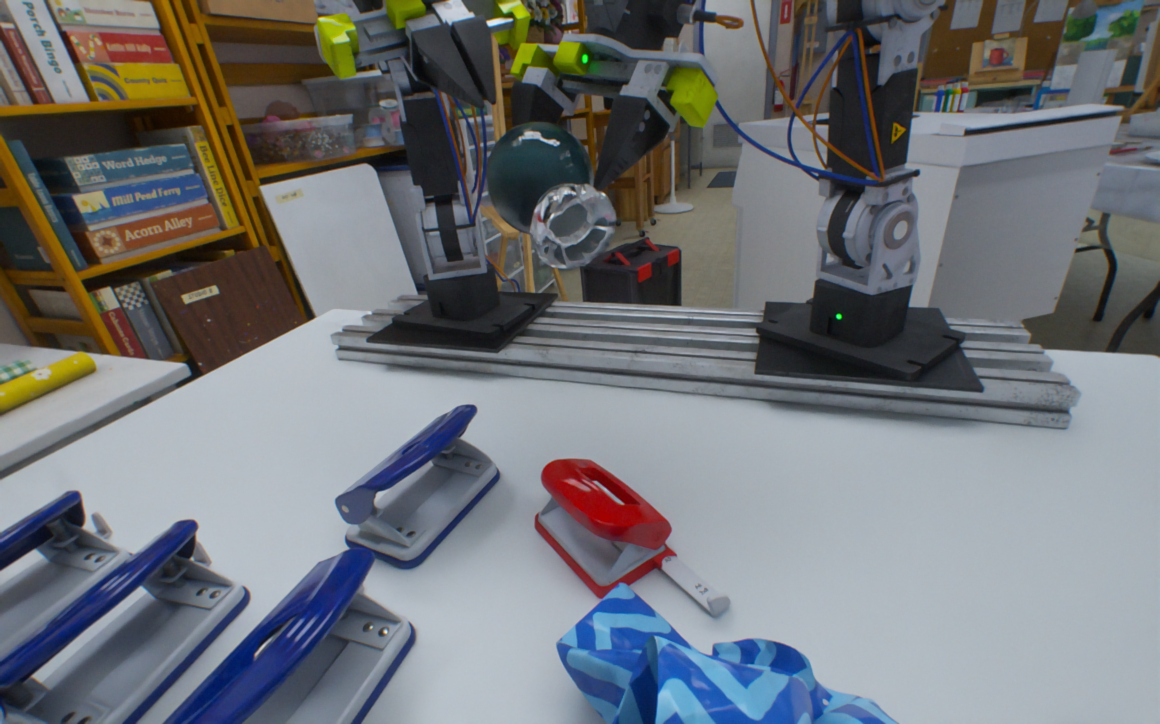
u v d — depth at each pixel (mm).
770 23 6087
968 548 398
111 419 886
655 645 248
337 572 326
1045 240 1236
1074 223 1237
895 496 452
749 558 407
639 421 585
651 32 365
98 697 335
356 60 383
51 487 571
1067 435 502
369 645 349
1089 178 1190
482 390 678
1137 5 4136
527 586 402
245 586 426
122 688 339
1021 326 620
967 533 410
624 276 2191
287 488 534
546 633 366
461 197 679
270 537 473
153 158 1205
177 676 358
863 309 557
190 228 1294
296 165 1541
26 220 1071
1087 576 369
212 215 1341
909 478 469
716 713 215
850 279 570
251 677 267
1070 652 324
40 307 1206
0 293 1179
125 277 1231
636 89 344
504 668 346
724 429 558
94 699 334
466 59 393
